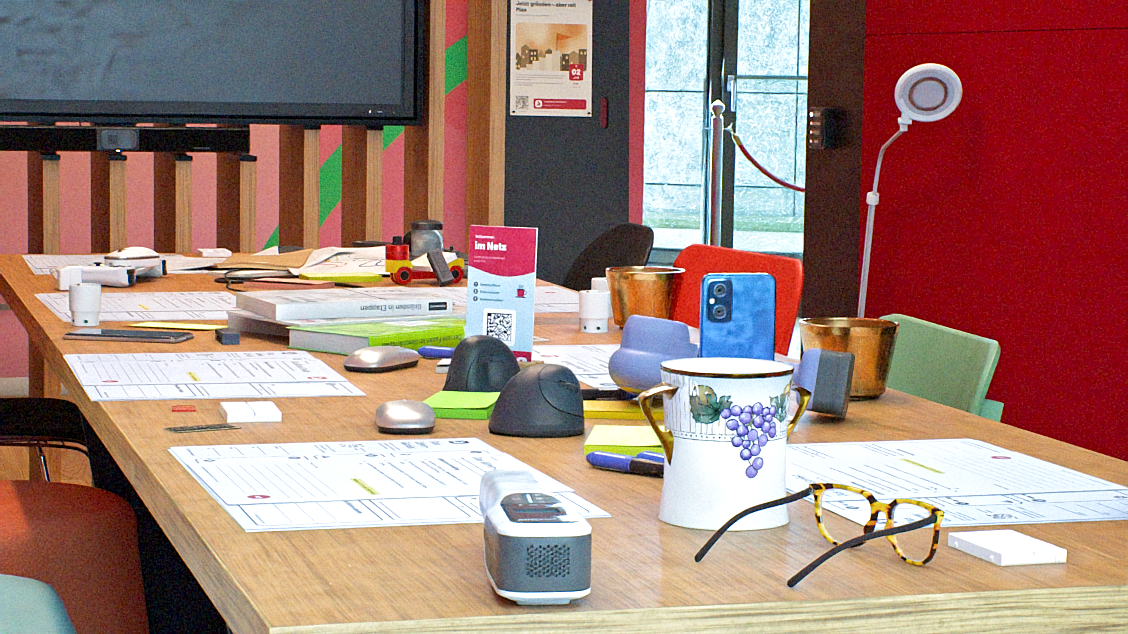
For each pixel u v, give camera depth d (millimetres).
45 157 5774
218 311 3531
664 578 1708
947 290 4842
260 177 8279
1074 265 4341
